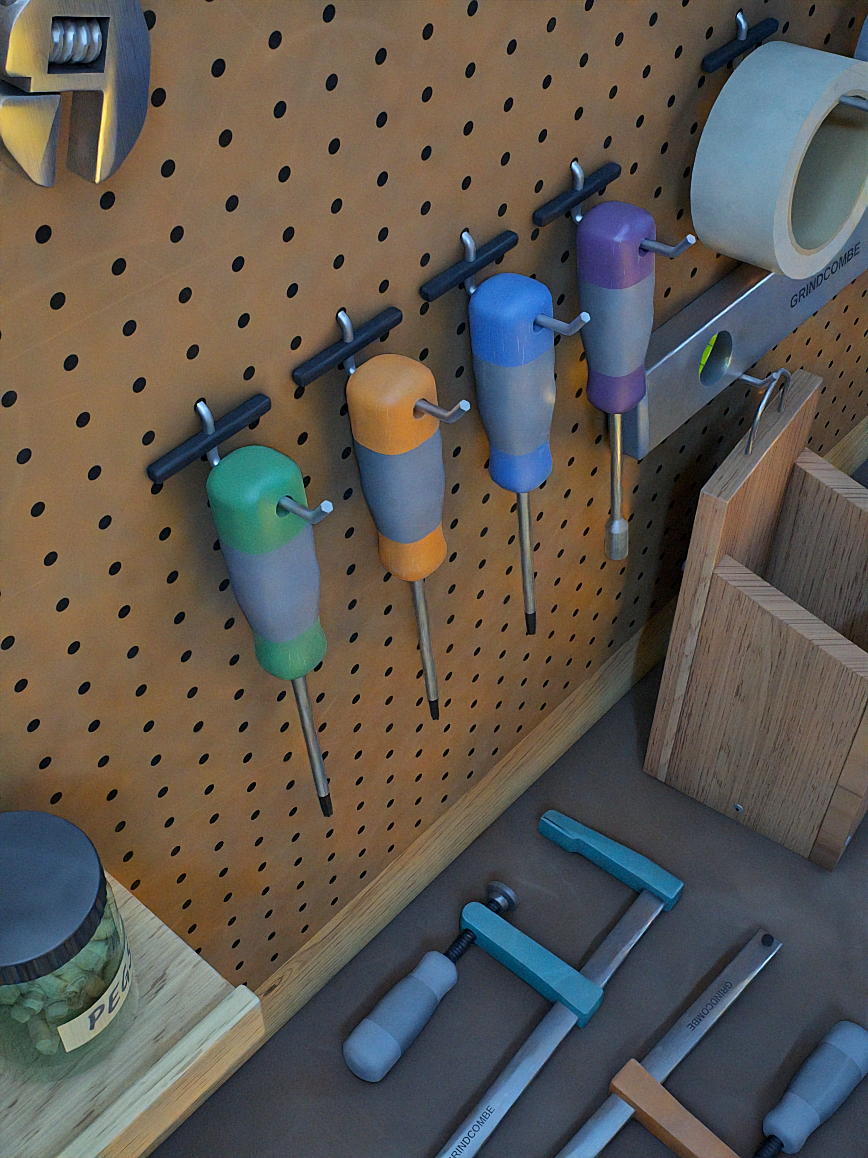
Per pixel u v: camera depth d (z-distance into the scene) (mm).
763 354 894
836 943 1002
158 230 492
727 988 962
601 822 1065
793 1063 944
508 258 672
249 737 716
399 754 863
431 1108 920
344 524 682
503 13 575
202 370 547
